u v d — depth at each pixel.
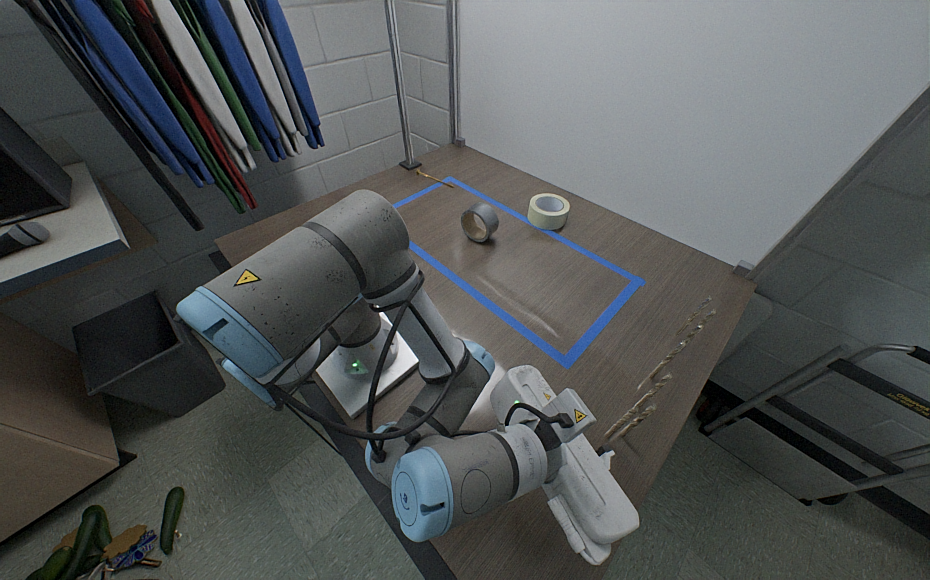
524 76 0.954
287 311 0.218
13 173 0.779
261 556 1.044
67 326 1.280
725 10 0.601
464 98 1.163
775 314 1.056
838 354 0.840
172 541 1.054
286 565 1.030
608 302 0.736
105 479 1.188
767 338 1.114
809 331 1.014
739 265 0.786
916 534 1.097
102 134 1.081
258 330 0.205
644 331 0.682
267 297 0.211
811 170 0.632
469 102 1.156
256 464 1.225
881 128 0.546
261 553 1.049
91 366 1.109
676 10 0.648
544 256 0.840
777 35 0.573
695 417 1.360
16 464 0.906
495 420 0.554
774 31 0.573
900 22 0.483
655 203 0.878
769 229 0.729
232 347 0.196
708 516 1.127
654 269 0.811
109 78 0.759
